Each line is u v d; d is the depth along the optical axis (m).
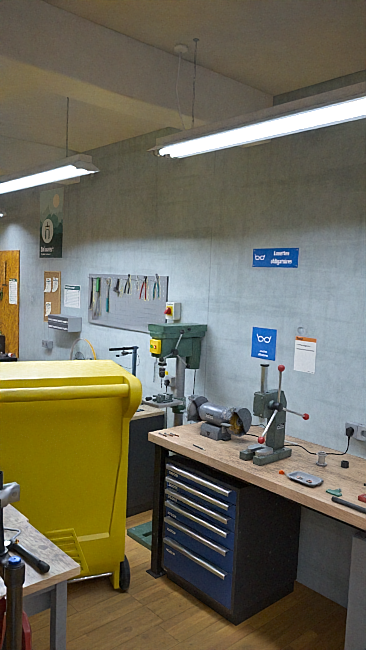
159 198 4.142
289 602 3.053
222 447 2.991
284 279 3.264
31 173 3.631
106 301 4.692
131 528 3.780
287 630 2.807
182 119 2.899
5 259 6.322
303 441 3.165
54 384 2.784
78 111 3.738
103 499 2.970
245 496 2.752
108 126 4.084
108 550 2.998
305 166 3.120
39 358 5.781
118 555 3.025
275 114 2.158
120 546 3.023
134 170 4.372
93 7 2.276
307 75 2.928
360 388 2.904
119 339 4.622
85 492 2.924
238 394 3.587
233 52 2.671
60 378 2.792
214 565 2.870
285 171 3.229
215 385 3.750
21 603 1.255
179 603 3.003
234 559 2.761
